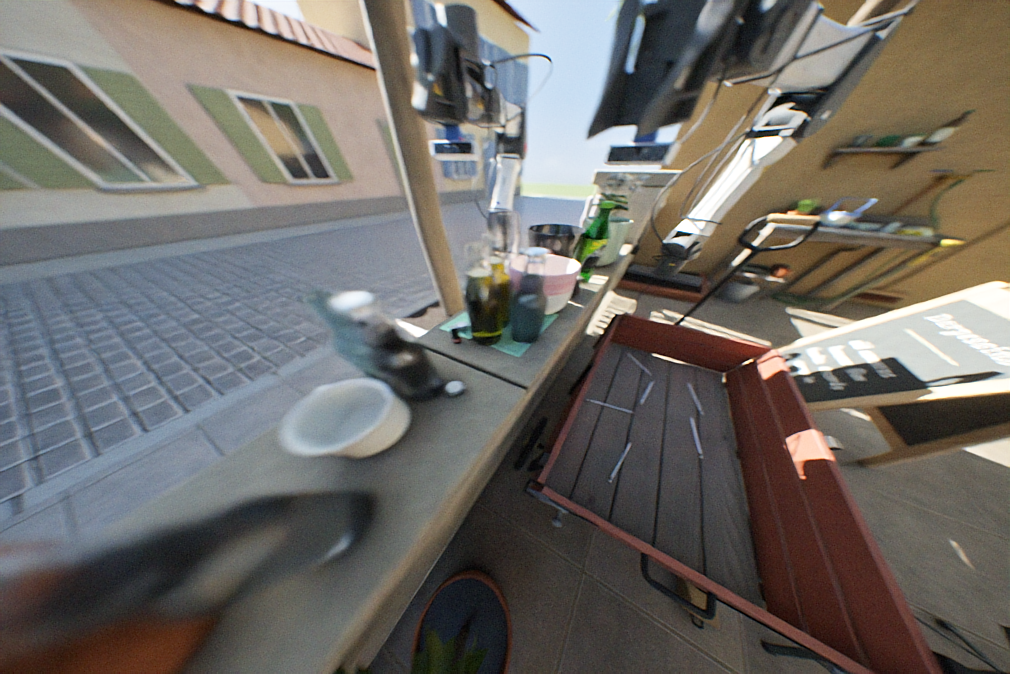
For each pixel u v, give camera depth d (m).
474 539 0.760
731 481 0.641
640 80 0.231
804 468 0.520
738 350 0.860
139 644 0.110
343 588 0.158
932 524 0.807
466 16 0.304
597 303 1.234
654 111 0.208
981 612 0.646
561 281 0.368
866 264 1.919
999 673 0.364
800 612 0.409
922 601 0.661
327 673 0.142
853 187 1.684
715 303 2.148
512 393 0.297
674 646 0.594
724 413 0.821
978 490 0.896
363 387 0.237
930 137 1.381
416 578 0.494
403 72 0.789
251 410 1.151
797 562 0.446
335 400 0.234
